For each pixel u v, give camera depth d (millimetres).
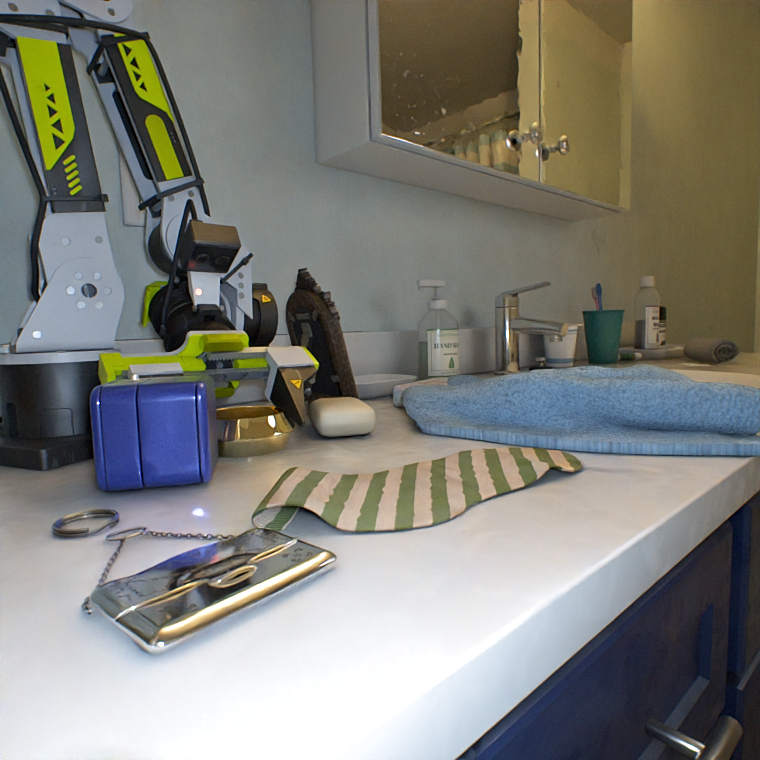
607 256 1425
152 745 123
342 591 193
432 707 143
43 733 127
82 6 426
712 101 1928
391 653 155
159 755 120
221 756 119
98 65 483
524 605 180
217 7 666
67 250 434
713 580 361
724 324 2163
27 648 162
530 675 177
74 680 147
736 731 281
